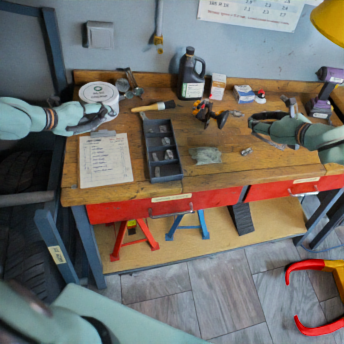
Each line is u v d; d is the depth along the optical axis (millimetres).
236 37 1227
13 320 298
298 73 1495
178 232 1474
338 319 1594
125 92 1116
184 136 1095
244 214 1608
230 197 1114
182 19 1096
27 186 942
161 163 961
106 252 1300
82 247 1421
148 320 504
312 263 1722
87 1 938
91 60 1087
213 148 1060
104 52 1083
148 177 925
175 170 970
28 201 799
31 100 1112
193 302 1452
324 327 1480
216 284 1550
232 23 1170
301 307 1589
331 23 744
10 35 936
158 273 1502
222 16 1134
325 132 574
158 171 936
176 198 994
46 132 1239
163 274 1506
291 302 1594
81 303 492
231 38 1223
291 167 1144
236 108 1310
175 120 1142
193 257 1429
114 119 1054
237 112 1250
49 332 325
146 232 1317
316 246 1842
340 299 1684
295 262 1774
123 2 981
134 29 1062
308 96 1569
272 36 1283
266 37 1276
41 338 314
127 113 1094
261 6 1159
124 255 1317
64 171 850
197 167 1009
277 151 1186
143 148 1001
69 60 1056
